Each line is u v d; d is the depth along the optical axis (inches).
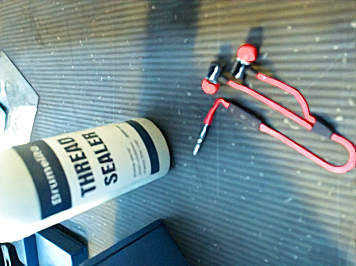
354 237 7.18
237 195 9.02
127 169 8.86
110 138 8.94
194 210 10.18
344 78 6.75
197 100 9.35
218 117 8.98
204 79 8.65
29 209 6.84
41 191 7.05
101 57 11.86
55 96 14.45
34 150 7.51
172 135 10.23
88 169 8.00
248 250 9.10
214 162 9.34
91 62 12.30
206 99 9.14
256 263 9.00
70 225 15.63
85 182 7.86
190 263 10.71
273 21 7.51
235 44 8.25
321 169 7.39
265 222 8.58
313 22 6.95
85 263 8.96
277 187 8.18
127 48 10.88
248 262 9.17
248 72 7.81
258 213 8.68
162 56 9.93
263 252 8.79
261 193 8.51
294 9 7.16
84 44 12.39
